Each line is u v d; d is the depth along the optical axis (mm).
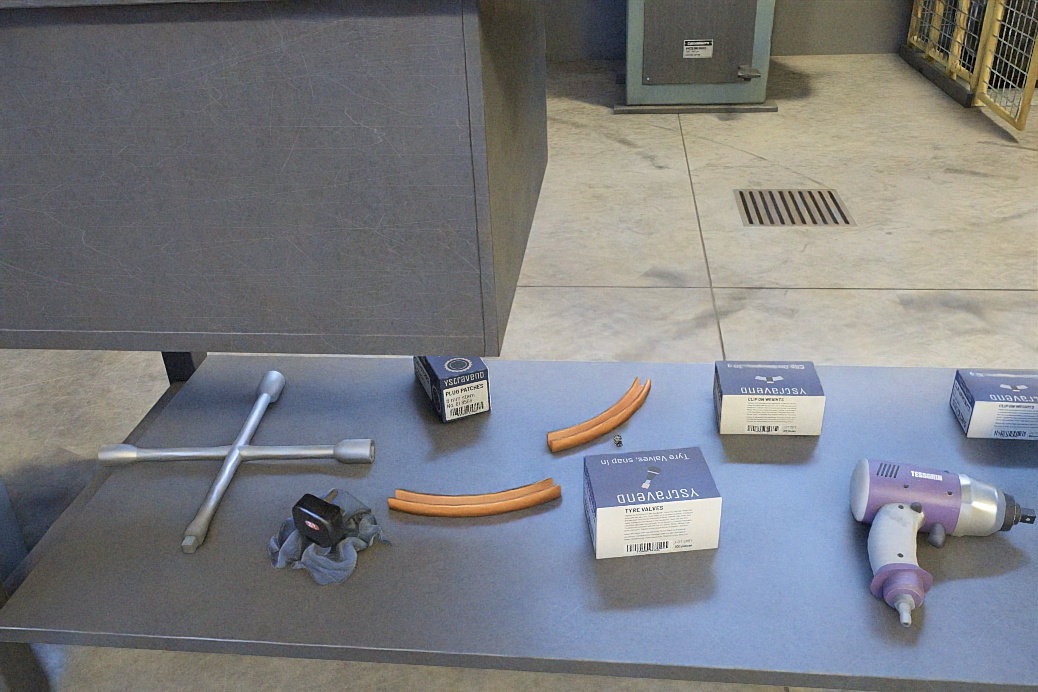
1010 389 1147
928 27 3852
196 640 912
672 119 3147
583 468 1131
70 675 1091
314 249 713
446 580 967
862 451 1137
